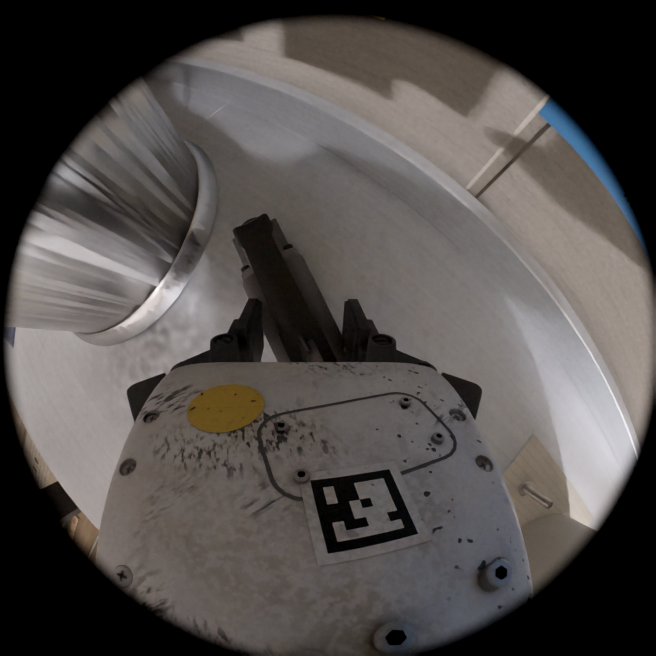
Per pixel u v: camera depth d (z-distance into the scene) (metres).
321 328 0.161
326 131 0.182
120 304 0.158
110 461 0.196
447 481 0.052
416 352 0.204
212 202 0.197
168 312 0.201
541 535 0.170
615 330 0.139
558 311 0.161
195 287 0.202
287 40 0.119
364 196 0.207
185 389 0.077
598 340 0.166
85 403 0.197
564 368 0.205
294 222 0.205
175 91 0.207
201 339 0.201
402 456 0.058
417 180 0.171
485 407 0.204
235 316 0.202
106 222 0.102
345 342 0.160
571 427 0.206
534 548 0.159
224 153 0.205
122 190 0.102
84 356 0.198
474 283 0.207
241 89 0.176
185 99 0.207
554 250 0.148
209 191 0.193
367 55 0.109
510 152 0.114
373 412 0.071
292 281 0.155
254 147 0.206
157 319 0.198
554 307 0.162
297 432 0.063
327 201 0.206
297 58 0.136
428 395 0.080
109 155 0.081
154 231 0.145
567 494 0.203
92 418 0.196
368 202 0.207
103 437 0.196
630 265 0.094
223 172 0.205
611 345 0.153
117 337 0.189
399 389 0.082
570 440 0.206
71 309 0.118
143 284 0.165
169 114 0.206
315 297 0.163
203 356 0.117
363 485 0.050
